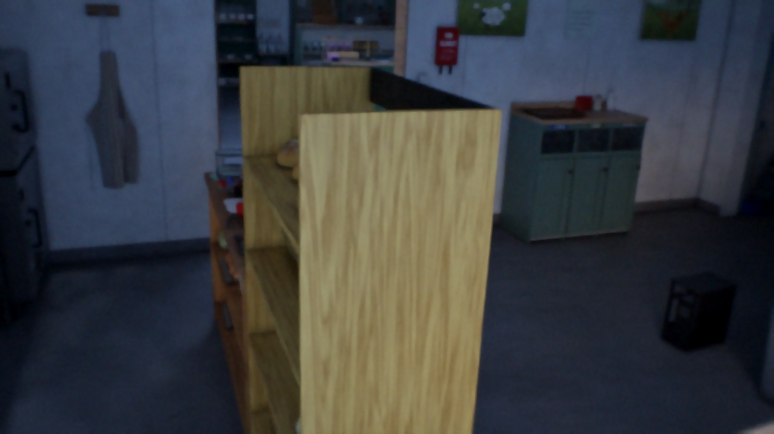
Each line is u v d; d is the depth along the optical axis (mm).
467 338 1668
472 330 1666
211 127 4631
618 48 5583
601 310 4191
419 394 1670
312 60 11685
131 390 3161
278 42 13089
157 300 4088
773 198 6785
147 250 4734
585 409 3155
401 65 5020
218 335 3703
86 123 4314
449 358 1668
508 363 3535
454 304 1622
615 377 3438
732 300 3727
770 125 6459
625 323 4030
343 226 1456
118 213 4591
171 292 4204
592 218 5424
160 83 4428
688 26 5724
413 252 1537
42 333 3642
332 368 1558
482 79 5236
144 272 4483
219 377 3300
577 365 3540
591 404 3197
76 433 2838
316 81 2246
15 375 3238
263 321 2450
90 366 3346
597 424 3045
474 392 1730
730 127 5985
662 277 4741
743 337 3908
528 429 2992
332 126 1378
